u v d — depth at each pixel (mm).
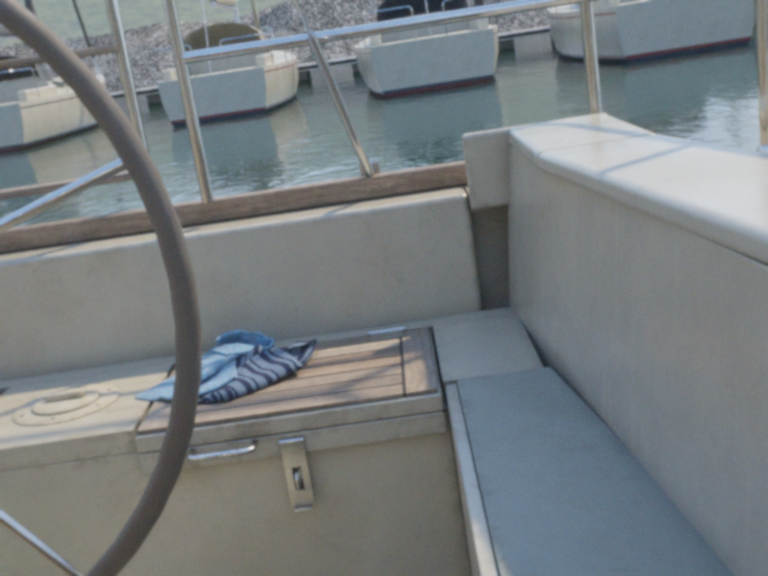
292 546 1662
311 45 1753
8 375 1987
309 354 1816
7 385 1946
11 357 1977
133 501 1640
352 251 1924
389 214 1906
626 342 1253
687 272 1041
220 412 1619
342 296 1946
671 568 1004
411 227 1912
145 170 1039
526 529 1119
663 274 1110
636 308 1207
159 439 1594
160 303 1950
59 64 1011
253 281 1939
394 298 1948
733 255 929
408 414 1584
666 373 1122
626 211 1220
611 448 1284
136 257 1926
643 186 1134
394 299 1948
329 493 1637
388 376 1665
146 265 1930
